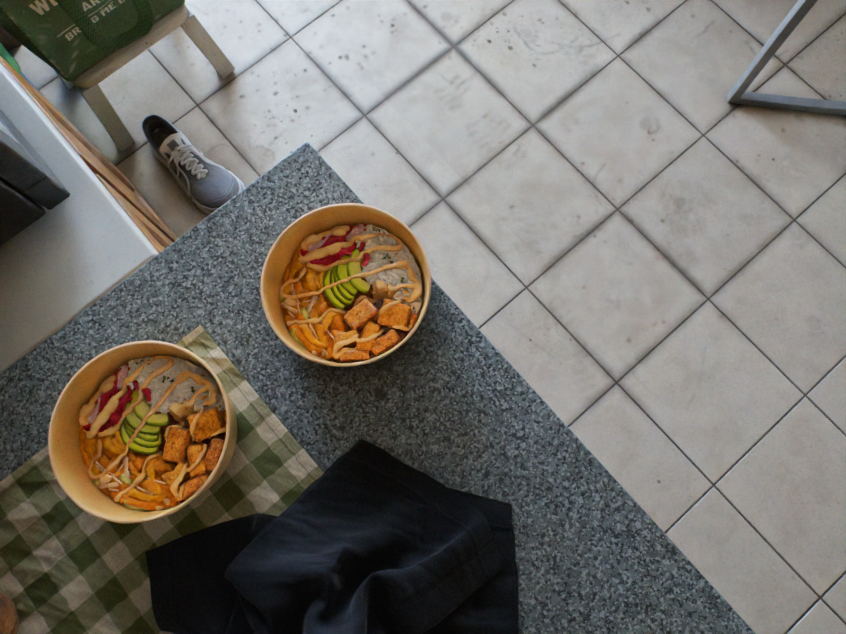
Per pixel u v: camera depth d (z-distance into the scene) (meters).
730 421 1.524
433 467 0.602
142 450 0.574
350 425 0.611
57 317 0.716
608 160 1.680
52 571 0.583
